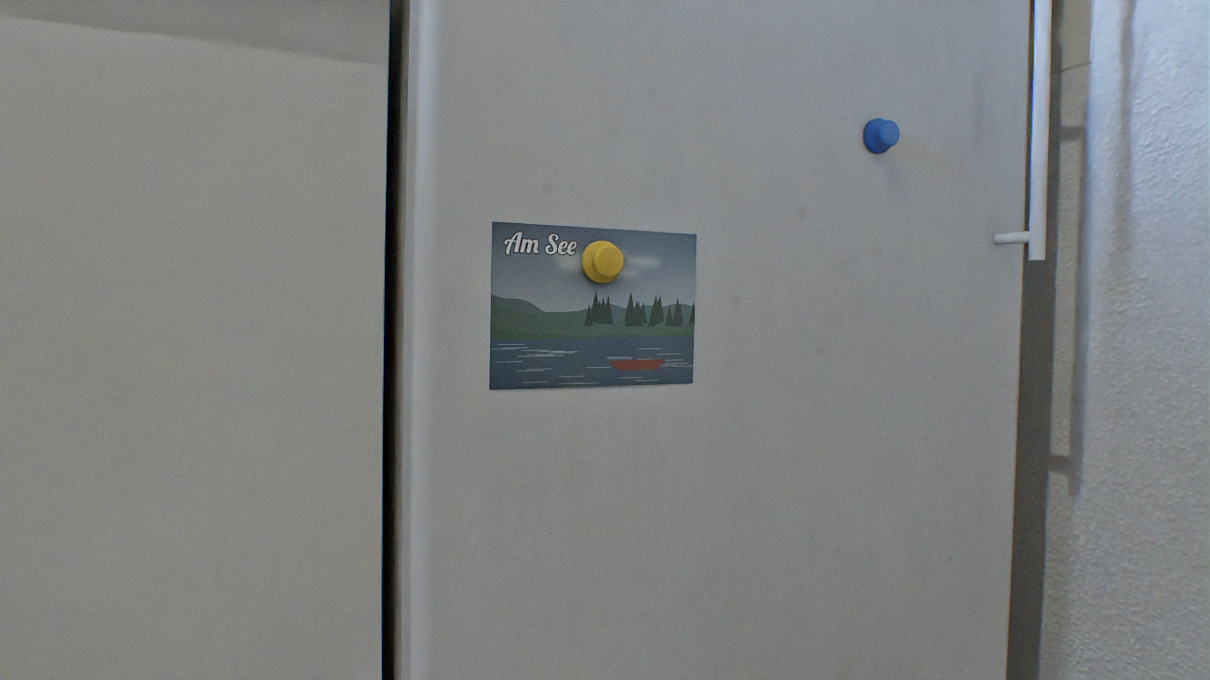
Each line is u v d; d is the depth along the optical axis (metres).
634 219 0.500
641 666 0.513
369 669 0.490
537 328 0.473
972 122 0.631
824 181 0.566
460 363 0.454
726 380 0.534
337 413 0.477
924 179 0.609
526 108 0.466
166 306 0.435
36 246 0.407
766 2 0.539
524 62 0.464
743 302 0.538
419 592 0.450
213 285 0.445
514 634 0.474
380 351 0.487
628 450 0.503
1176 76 0.653
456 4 0.446
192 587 0.445
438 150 0.444
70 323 0.415
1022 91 0.656
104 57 0.417
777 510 0.557
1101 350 0.712
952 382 0.630
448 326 0.450
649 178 0.503
